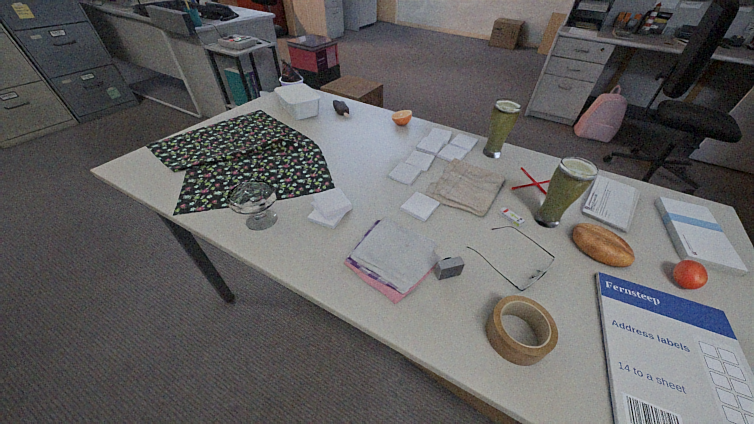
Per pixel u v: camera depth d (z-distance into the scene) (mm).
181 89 2953
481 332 499
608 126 2449
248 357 1141
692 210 732
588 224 653
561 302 548
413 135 986
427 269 580
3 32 1901
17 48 1959
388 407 1041
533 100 2736
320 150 889
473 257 617
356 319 505
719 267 614
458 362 462
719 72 2453
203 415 999
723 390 439
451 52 4387
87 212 1662
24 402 1002
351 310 517
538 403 425
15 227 1558
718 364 466
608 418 416
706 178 2214
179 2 2323
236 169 800
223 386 1065
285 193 736
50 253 1449
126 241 1525
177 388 1054
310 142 920
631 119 2932
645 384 440
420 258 592
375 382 1098
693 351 480
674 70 1795
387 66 3776
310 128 988
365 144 930
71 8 2101
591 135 2534
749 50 2154
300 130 975
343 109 1052
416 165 839
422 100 3034
